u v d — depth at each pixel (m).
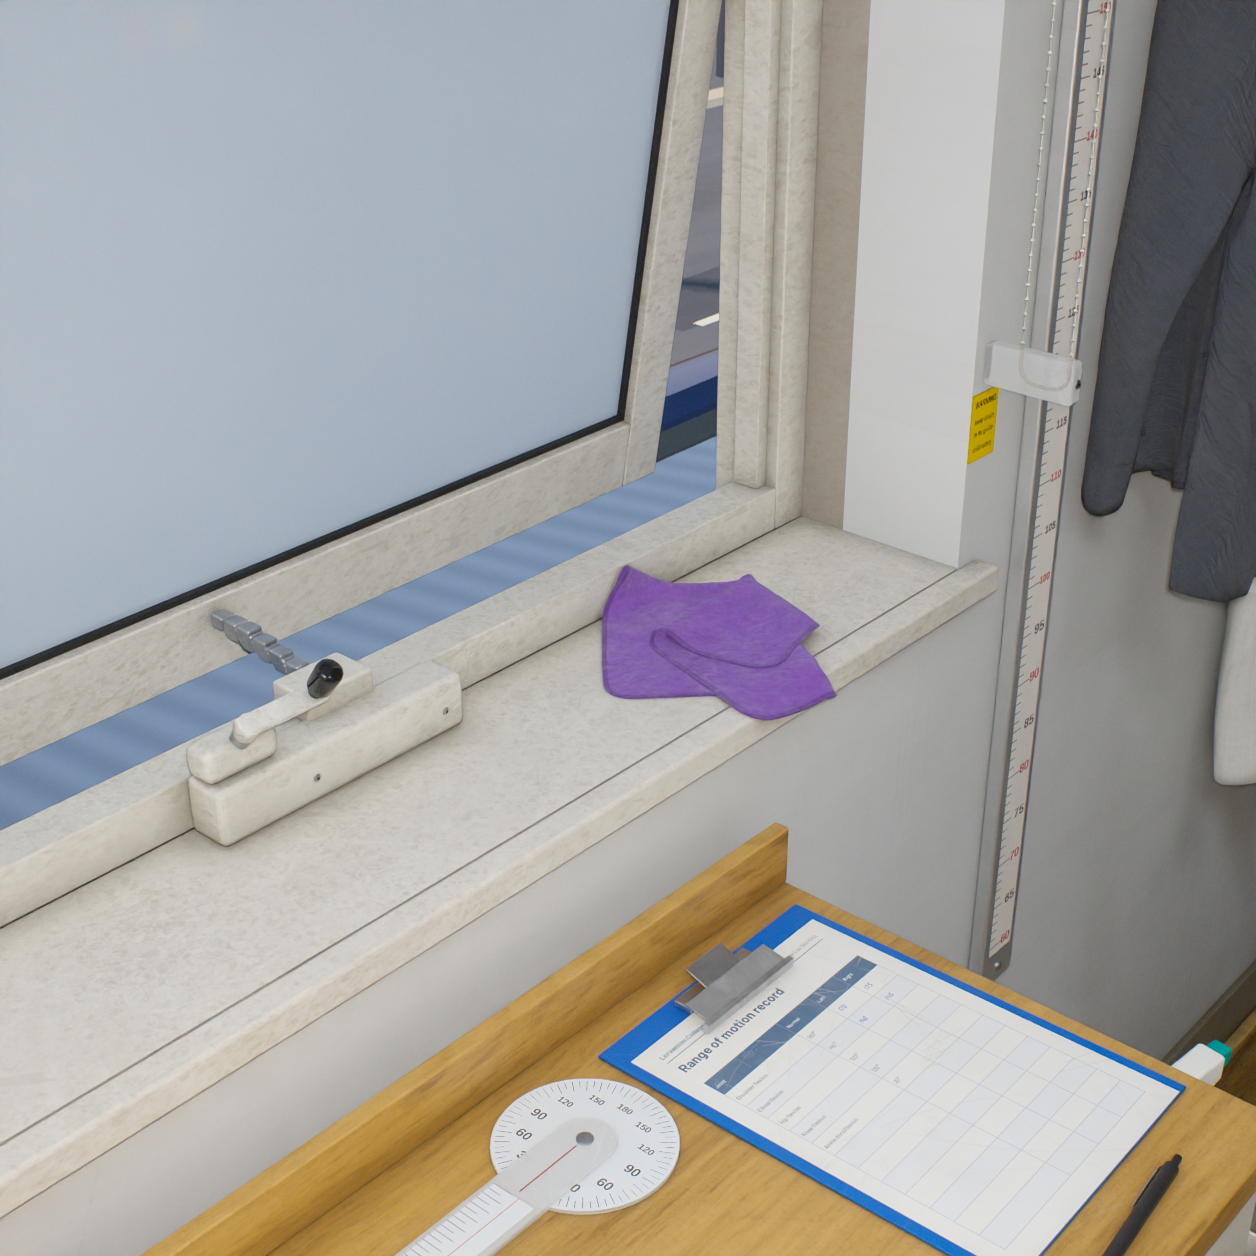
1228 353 1.600
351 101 1.276
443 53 1.321
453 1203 1.153
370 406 1.430
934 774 1.693
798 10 1.476
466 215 1.415
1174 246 1.564
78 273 1.169
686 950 1.373
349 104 1.276
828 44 1.509
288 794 1.255
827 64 1.516
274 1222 1.110
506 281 1.485
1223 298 1.588
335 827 1.254
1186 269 1.563
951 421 1.558
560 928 1.320
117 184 1.161
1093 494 1.701
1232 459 1.638
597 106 1.473
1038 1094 1.234
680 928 1.357
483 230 1.437
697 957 1.371
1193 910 2.372
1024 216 1.511
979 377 1.535
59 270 1.157
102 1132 1.007
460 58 1.336
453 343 1.470
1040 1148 1.189
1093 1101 1.228
